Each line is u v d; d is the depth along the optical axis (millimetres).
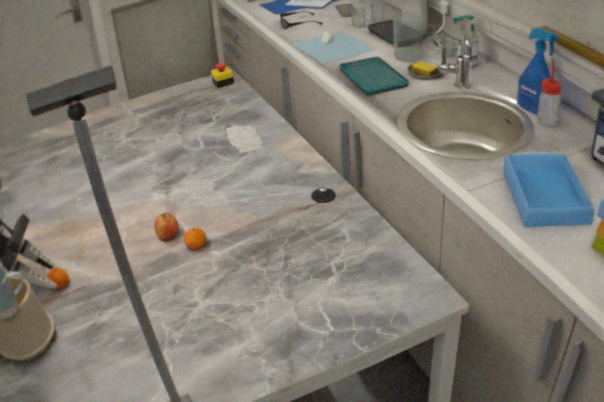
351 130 2002
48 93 737
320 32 2380
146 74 3057
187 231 1583
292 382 1259
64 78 2897
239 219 1695
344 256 1560
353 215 1688
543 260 1304
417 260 1537
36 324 1286
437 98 1899
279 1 2721
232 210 1728
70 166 1966
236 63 3014
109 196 1812
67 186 1871
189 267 1548
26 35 2661
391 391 2166
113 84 768
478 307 1621
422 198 1714
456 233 1605
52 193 1845
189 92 2340
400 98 1904
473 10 2040
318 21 2484
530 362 1464
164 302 1452
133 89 3067
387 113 1831
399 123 1776
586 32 1688
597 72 1624
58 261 1582
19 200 1826
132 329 1384
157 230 1604
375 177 1953
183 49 3080
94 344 1347
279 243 1609
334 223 1664
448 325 1435
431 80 2000
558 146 1663
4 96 2769
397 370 2239
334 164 2238
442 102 1911
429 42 2262
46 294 1480
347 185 1799
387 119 1802
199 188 1820
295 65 2272
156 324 1396
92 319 1410
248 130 2053
